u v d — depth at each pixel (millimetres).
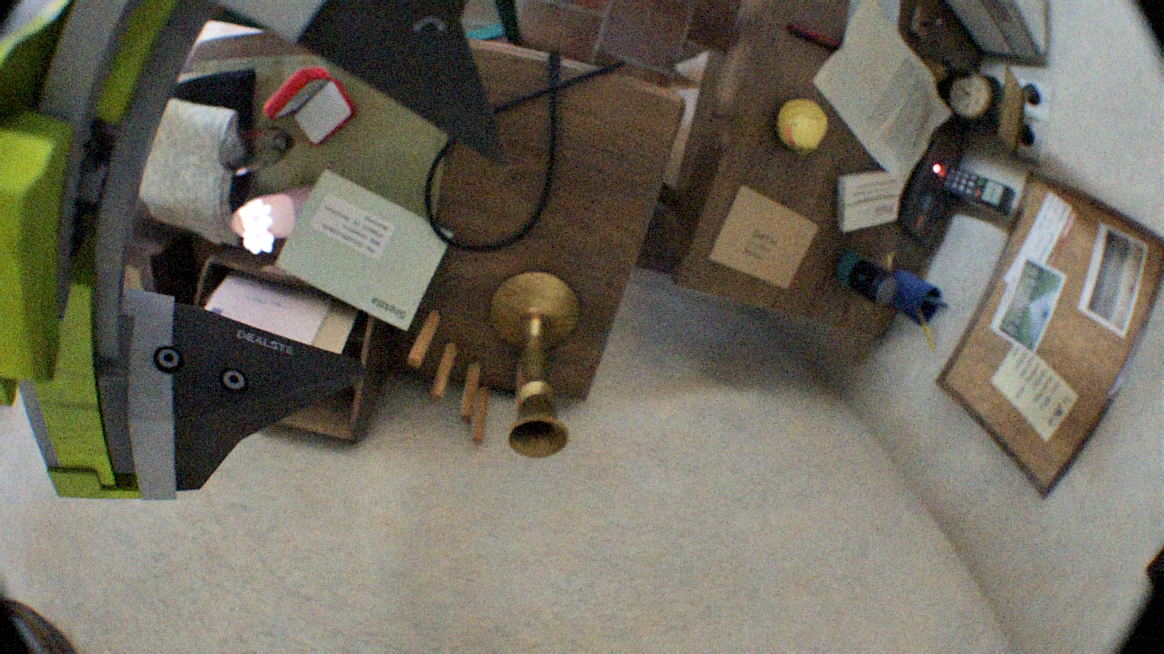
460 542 305
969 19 270
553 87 305
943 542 368
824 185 463
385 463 355
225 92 237
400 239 358
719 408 613
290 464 305
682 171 915
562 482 405
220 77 225
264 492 264
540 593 279
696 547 357
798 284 541
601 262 415
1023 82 257
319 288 325
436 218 370
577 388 500
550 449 273
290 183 324
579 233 396
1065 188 219
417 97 52
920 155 436
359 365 105
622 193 379
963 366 434
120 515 141
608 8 890
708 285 524
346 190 331
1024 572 187
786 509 427
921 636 221
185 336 59
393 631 208
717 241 491
